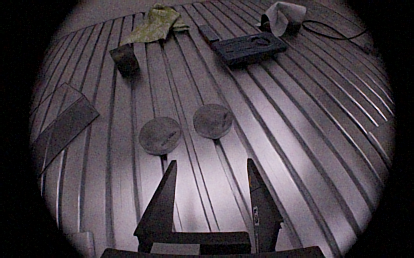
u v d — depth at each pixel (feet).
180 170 0.676
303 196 0.632
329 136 0.750
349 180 0.619
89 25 1.756
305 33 1.409
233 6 1.859
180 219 0.566
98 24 1.764
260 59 1.098
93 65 1.189
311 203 0.597
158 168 0.683
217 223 0.557
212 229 0.577
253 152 0.723
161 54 1.219
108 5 1.673
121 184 0.643
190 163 0.693
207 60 1.147
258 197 0.359
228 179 0.653
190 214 0.575
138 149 0.739
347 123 0.792
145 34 1.392
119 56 0.961
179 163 0.694
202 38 1.352
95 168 0.685
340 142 0.728
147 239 0.240
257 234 0.361
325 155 0.693
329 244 0.517
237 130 0.834
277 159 0.692
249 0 2.019
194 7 1.937
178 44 1.355
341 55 1.215
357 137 0.740
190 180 0.650
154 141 0.716
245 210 0.613
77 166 0.690
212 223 0.589
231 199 0.603
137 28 1.553
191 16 1.693
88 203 0.594
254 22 1.546
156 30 1.387
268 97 0.941
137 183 0.685
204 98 0.922
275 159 0.692
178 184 0.641
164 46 1.293
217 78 1.024
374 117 0.811
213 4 1.960
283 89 0.980
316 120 0.809
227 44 1.108
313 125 0.817
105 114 0.874
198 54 1.271
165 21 1.379
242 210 0.613
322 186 0.614
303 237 0.513
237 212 0.575
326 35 1.364
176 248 0.226
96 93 1.029
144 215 0.269
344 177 0.628
